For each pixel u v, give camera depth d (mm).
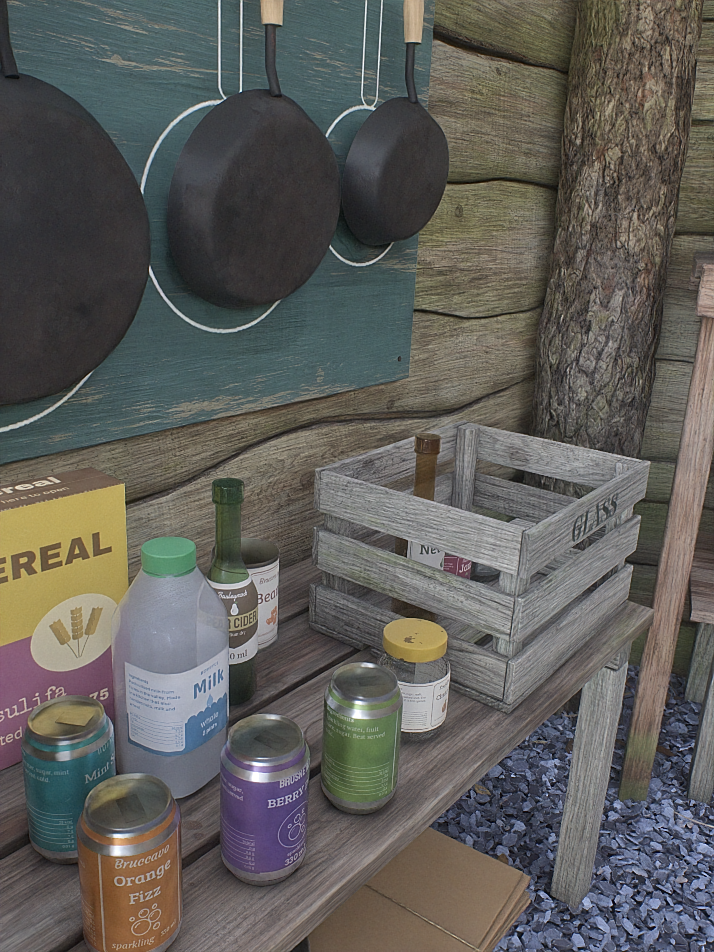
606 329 1463
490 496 1197
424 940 1117
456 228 1354
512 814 1448
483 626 861
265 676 911
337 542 958
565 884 1229
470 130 1317
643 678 1397
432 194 1112
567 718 1689
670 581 1337
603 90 1370
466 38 1266
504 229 1466
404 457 1086
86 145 700
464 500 1198
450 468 1515
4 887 623
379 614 943
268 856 618
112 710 817
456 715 861
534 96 1440
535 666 895
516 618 834
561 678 939
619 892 1283
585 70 1392
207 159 829
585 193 1426
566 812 1201
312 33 992
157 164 872
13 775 740
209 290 912
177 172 836
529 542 807
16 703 738
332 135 1058
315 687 896
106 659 797
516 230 1498
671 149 1380
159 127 863
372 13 1061
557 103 1503
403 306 1257
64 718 633
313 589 996
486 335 1508
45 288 724
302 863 660
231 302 937
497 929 1151
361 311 1184
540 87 1450
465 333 1456
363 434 1301
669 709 1740
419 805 730
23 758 622
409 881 1213
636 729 1427
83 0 770
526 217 1517
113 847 525
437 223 1312
